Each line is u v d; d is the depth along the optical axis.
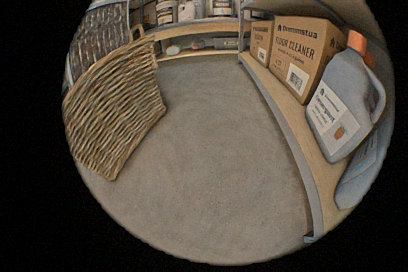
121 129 0.212
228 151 0.307
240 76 0.716
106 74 0.133
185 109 0.455
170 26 0.669
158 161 0.253
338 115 0.139
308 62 0.266
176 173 0.234
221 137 0.349
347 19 0.128
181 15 0.682
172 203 0.153
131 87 0.236
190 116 0.423
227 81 0.658
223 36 1.155
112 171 0.129
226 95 0.541
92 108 0.096
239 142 0.334
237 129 0.377
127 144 0.234
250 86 0.614
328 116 0.171
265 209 0.152
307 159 0.174
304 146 0.204
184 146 0.312
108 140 0.147
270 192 0.193
